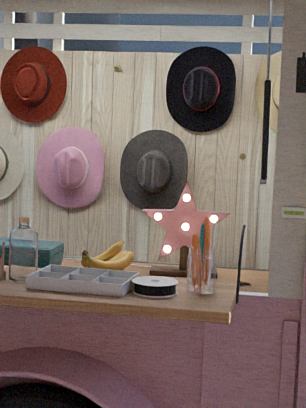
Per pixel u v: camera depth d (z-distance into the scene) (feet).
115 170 12.417
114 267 7.780
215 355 7.415
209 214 8.078
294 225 7.193
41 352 7.556
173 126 12.177
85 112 12.406
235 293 6.842
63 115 12.476
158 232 12.396
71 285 6.609
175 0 12.060
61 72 12.367
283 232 7.218
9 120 12.647
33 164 12.651
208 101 11.654
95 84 12.330
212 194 12.178
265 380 7.393
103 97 12.329
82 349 7.690
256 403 7.432
